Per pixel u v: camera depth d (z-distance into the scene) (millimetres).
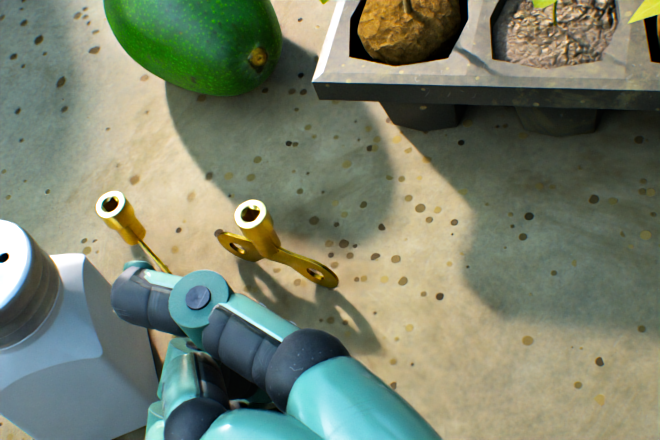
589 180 401
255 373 215
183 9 429
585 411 353
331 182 434
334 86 397
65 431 380
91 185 470
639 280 373
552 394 359
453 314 386
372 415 194
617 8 379
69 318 346
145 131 479
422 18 394
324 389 200
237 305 222
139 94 493
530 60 380
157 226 447
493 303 384
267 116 463
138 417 387
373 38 396
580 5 385
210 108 476
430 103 414
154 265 436
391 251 408
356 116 449
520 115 411
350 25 408
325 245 418
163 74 453
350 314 398
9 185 484
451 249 401
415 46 388
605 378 357
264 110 466
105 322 366
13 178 486
